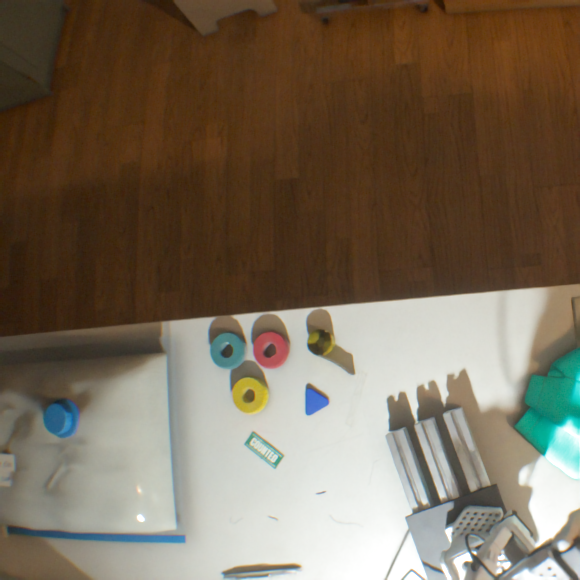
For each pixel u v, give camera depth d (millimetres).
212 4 1665
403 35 1799
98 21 1823
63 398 629
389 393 756
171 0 1828
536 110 1762
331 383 758
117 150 1748
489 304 773
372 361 762
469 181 1730
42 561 718
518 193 1725
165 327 767
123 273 1691
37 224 1715
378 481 741
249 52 1793
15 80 1607
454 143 1746
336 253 1699
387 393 756
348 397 755
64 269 1693
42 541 722
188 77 1782
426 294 1683
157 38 1806
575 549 433
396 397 756
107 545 724
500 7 1799
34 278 1689
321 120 1758
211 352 748
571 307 772
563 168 1736
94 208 1721
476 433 750
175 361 761
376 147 1745
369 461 744
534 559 445
